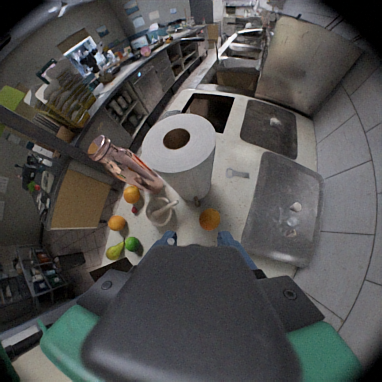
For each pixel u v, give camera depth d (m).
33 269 1.243
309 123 0.296
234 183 0.346
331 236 0.172
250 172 0.338
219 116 0.596
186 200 0.372
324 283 0.140
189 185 0.201
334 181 0.192
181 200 0.375
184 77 1.735
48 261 1.636
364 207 0.093
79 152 0.765
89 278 1.500
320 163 0.256
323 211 0.221
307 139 0.296
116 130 1.060
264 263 0.289
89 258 1.544
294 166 0.248
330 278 0.131
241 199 0.334
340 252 0.132
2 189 0.945
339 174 0.174
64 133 0.648
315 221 0.216
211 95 0.433
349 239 0.118
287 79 0.217
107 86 0.811
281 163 0.261
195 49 1.318
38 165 1.039
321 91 0.168
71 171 0.779
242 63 0.374
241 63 0.376
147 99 1.187
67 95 0.445
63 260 1.166
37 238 2.017
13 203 1.261
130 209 0.414
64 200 0.794
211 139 0.138
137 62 0.811
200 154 0.138
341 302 0.078
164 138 0.157
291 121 0.319
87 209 1.090
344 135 0.143
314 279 0.174
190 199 0.338
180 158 0.143
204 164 0.148
